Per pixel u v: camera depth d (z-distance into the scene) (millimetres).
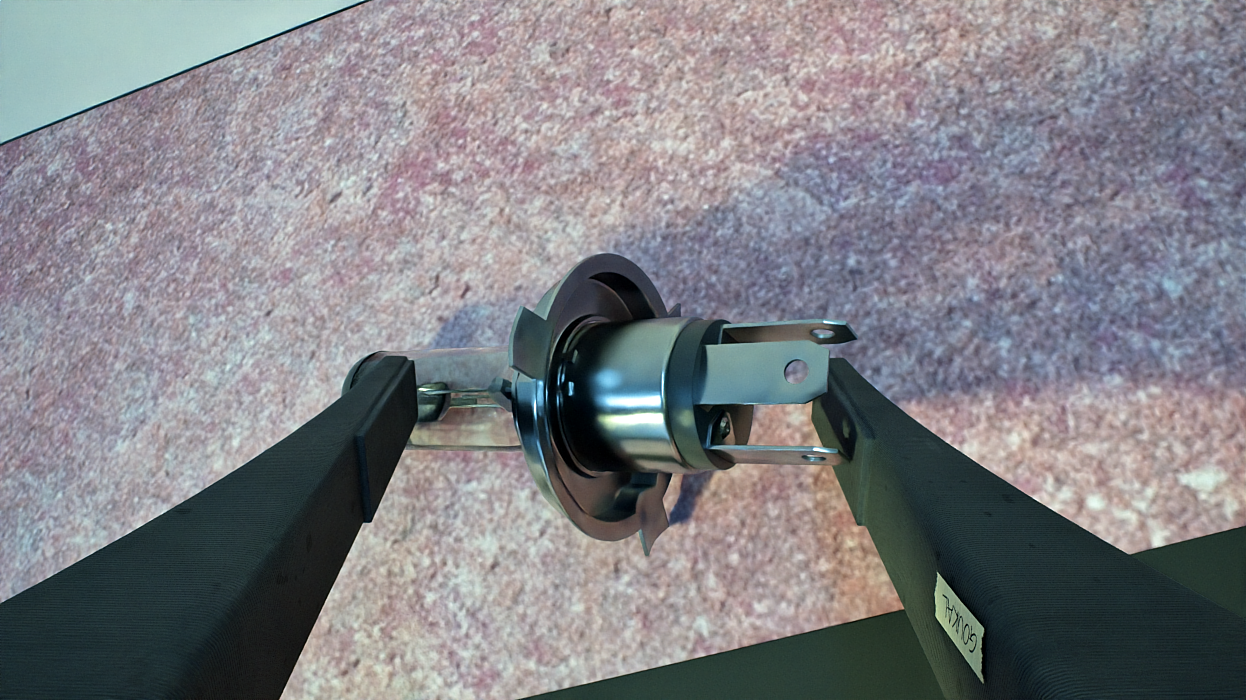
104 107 223
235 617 79
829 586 142
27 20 196
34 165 222
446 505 163
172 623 75
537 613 153
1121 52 159
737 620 144
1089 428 140
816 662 139
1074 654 72
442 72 198
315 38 212
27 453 192
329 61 208
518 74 192
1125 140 154
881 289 156
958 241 155
